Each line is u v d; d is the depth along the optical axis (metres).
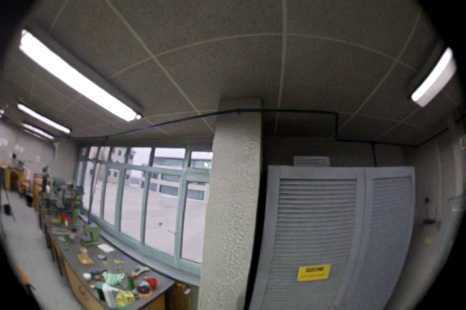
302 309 0.491
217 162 0.842
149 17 0.373
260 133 0.830
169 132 1.669
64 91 0.725
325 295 0.483
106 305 0.401
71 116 1.240
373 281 0.379
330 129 1.144
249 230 0.697
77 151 2.482
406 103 0.468
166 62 0.642
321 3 0.255
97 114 1.229
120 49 0.507
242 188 0.769
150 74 0.726
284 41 0.470
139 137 1.963
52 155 3.459
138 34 0.446
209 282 0.648
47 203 1.251
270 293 0.591
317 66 0.554
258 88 0.808
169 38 0.496
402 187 0.512
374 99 0.608
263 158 1.482
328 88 0.676
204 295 0.623
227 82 0.787
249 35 0.474
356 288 0.417
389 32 0.190
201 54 0.596
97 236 1.268
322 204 0.688
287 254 0.653
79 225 1.442
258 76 0.711
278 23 0.395
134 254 1.361
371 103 0.654
